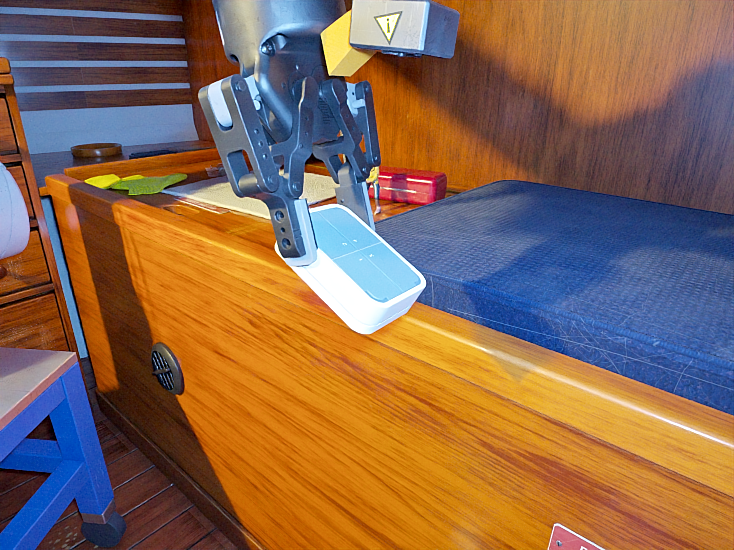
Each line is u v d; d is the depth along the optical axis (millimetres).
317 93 277
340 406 532
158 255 722
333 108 298
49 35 1287
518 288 418
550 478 378
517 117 891
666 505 322
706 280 419
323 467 592
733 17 652
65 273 1370
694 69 698
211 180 993
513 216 603
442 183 847
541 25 817
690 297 392
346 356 500
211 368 715
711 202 732
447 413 430
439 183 833
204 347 710
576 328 376
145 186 925
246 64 262
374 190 790
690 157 734
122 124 1464
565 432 358
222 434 758
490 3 862
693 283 414
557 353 369
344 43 255
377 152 344
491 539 440
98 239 866
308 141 272
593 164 828
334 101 295
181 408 839
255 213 776
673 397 320
